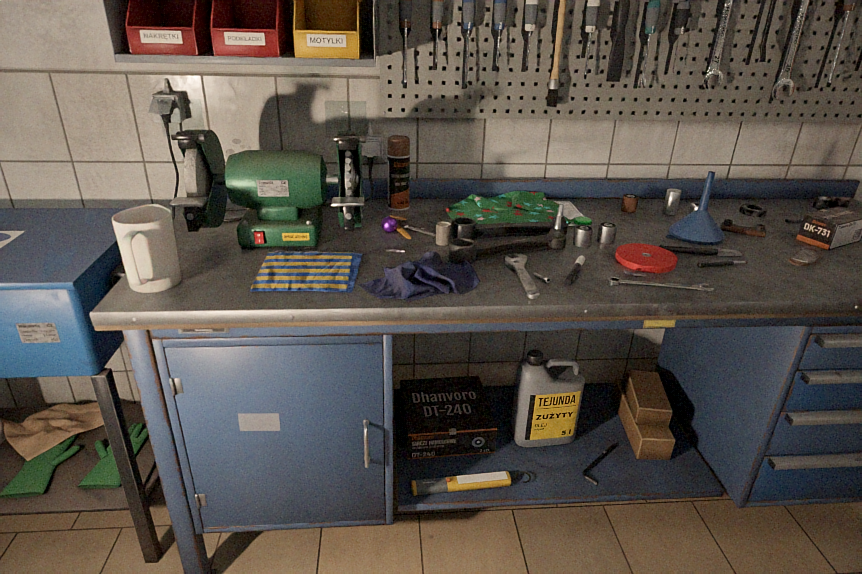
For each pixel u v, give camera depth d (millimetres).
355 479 1421
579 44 1621
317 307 1152
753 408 1510
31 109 1601
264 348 1229
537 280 1288
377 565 1634
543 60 1633
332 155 1727
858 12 1643
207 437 1325
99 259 1335
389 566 1632
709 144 1807
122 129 1645
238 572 1603
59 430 1744
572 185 1791
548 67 1643
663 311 1214
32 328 1257
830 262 1422
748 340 1526
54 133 1635
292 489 1419
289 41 1520
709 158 1828
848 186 1869
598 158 1798
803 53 1683
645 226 1611
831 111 1769
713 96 1719
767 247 1497
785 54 1680
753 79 1705
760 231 1565
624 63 1655
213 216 1378
